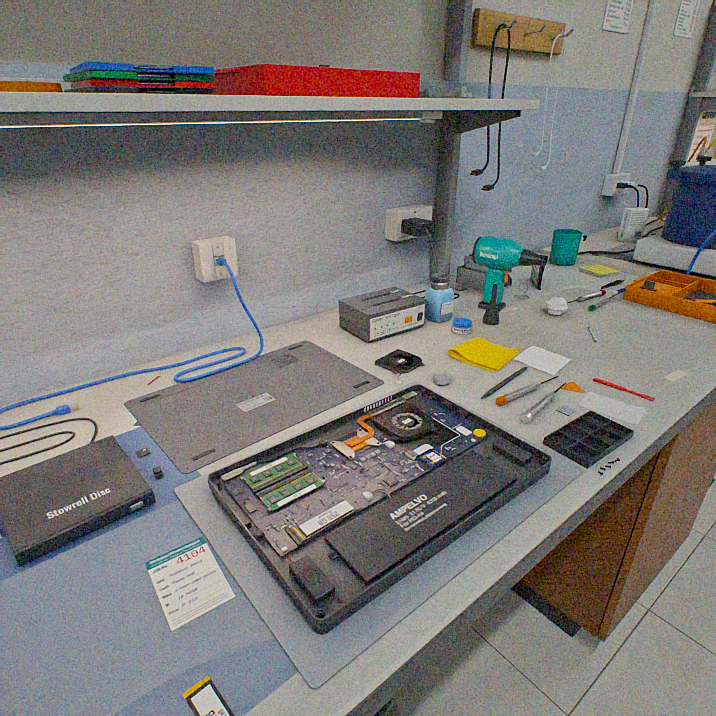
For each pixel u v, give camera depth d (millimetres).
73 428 713
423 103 795
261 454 630
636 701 1104
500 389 809
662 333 1008
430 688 1131
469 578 483
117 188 776
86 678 399
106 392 804
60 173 721
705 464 1187
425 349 945
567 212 1662
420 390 784
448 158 1159
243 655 416
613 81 1563
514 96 1291
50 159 708
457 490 571
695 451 1048
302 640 425
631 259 1504
